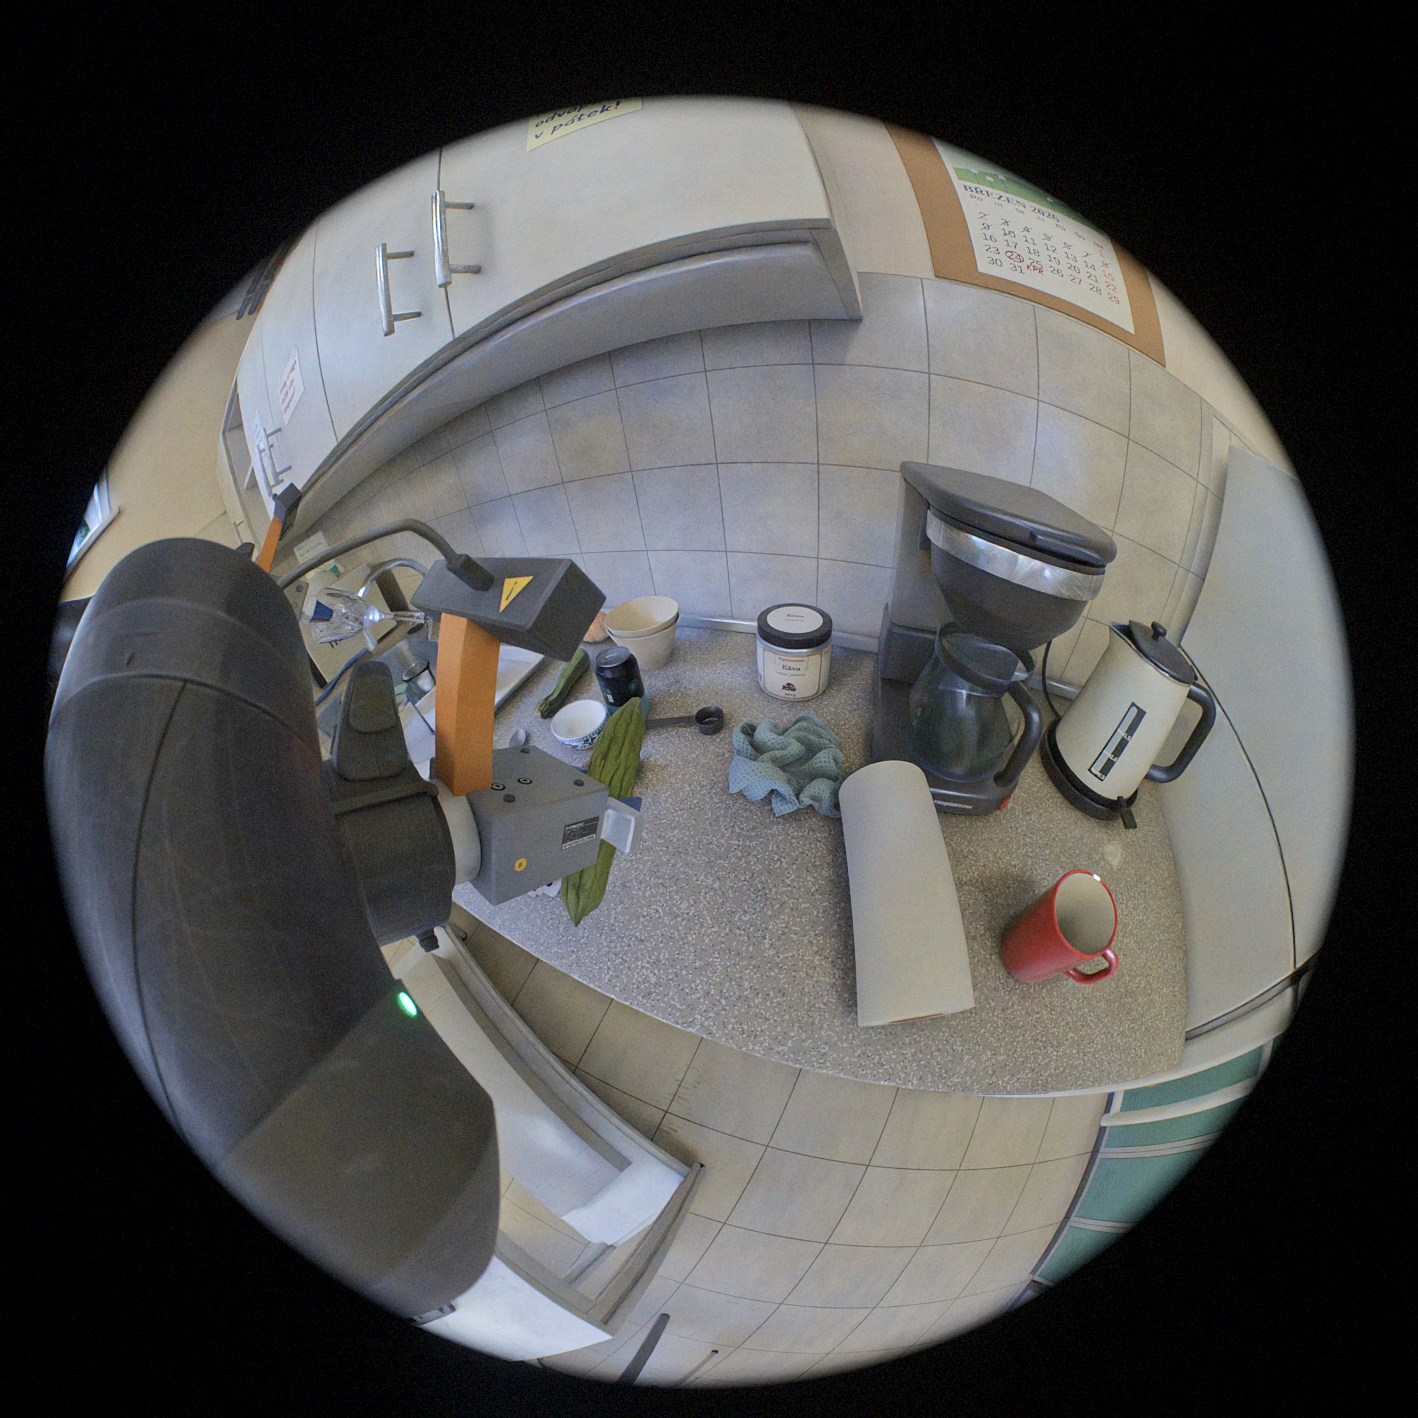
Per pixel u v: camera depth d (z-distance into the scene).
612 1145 0.622
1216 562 0.164
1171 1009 0.136
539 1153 0.535
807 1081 0.809
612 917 0.364
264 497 0.432
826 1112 0.730
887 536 0.483
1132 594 0.325
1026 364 0.208
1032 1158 0.387
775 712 0.542
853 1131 0.669
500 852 0.167
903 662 0.468
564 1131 0.587
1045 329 0.149
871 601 0.568
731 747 0.506
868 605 0.575
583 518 0.649
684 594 0.700
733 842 0.411
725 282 0.182
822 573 0.570
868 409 0.362
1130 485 0.229
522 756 0.232
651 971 0.323
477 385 0.367
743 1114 0.762
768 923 0.344
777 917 0.347
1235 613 0.147
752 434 0.448
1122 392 0.141
